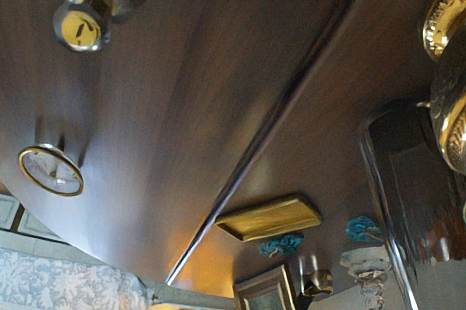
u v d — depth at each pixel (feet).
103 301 5.703
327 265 2.002
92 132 1.060
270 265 2.022
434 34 0.649
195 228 1.615
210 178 1.244
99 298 5.713
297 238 1.614
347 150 1.069
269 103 0.920
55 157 1.052
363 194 1.291
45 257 5.736
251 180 1.241
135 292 5.931
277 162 1.142
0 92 0.922
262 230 1.571
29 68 0.846
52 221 1.679
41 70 0.852
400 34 0.710
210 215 1.559
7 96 0.936
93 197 1.423
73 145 1.123
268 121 1.043
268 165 1.159
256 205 1.382
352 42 0.741
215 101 0.925
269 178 1.225
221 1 0.682
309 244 1.726
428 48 0.695
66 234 1.814
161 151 1.125
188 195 1.356
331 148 1.066
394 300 2.146
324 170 1.168
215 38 0.760
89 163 1.208
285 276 1.922
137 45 0.783
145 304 5.841
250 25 0.726
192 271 2.195
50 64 0.835
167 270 2.212
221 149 1.099
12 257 5.456
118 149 1.128
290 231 1.597
